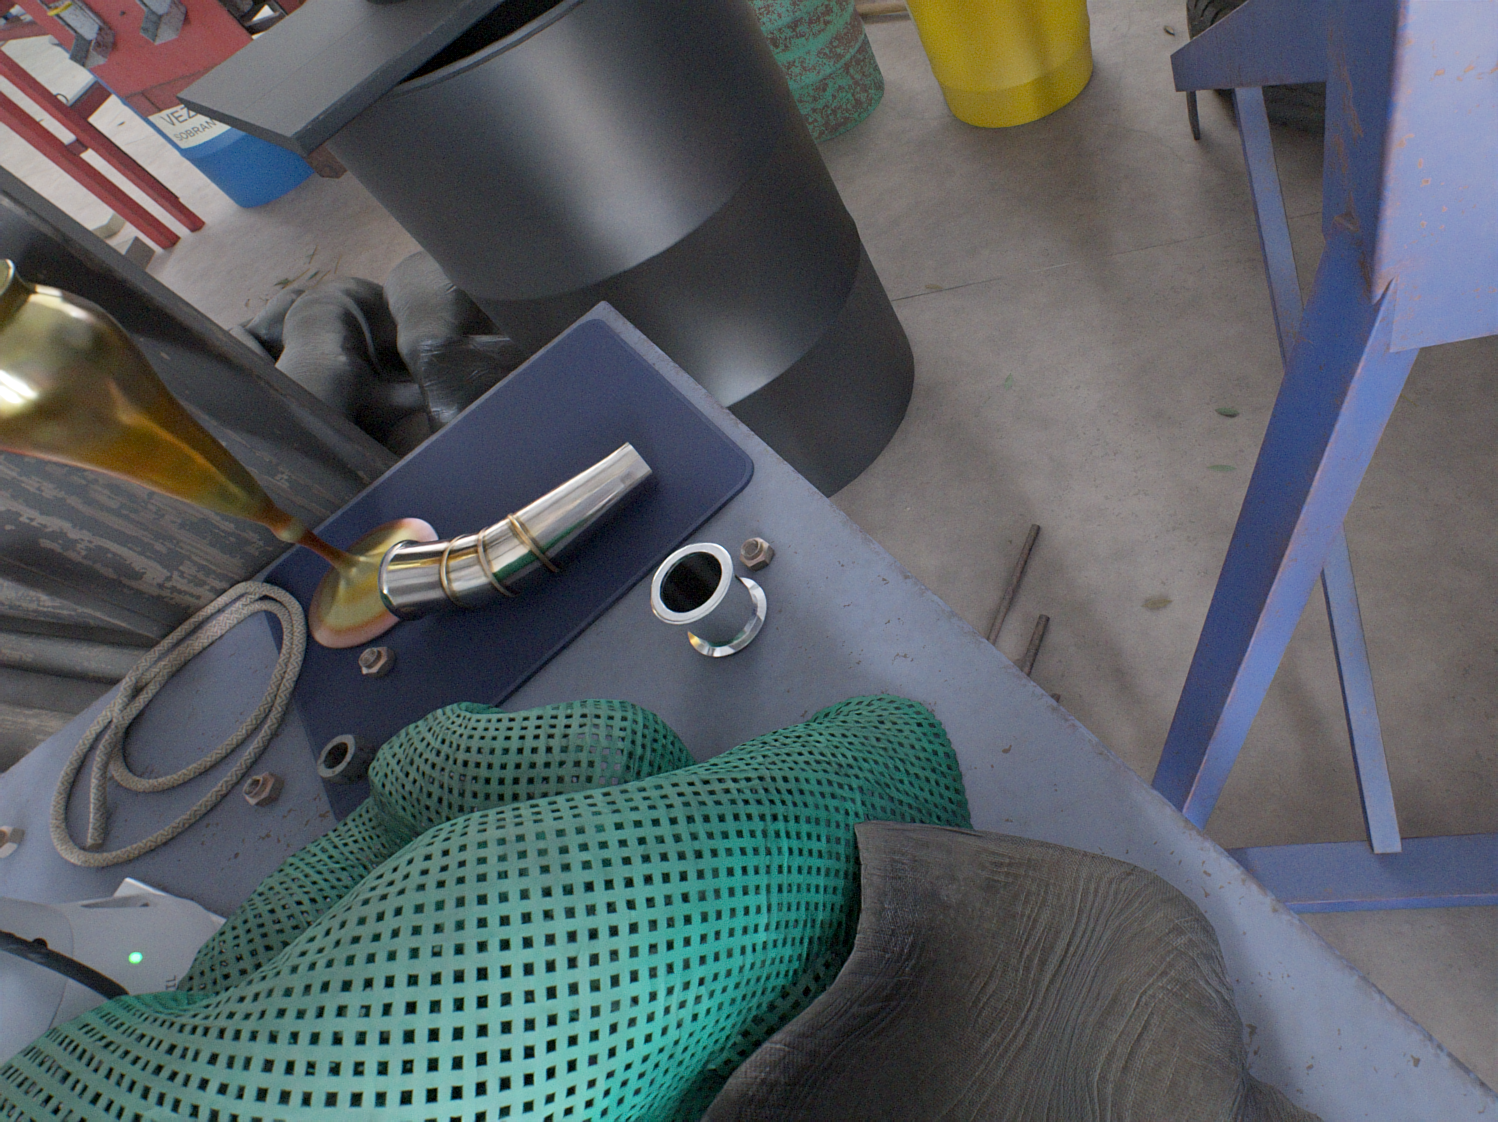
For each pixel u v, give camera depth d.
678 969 0.332
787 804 0.393
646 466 0.649
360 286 1.997
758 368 1.327
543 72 0.950
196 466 0.566
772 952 0.369
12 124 2.658
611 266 1.130
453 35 0.946
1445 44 0.334
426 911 0.312
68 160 2.758
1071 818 0.459
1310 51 0.565
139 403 0.525
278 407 0.701
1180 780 0.818
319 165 2.790
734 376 1.316
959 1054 0.386
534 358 0.820
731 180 1.155
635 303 1.178
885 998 0.390
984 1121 0.365
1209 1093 0.291
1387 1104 0.361
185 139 2.811
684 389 0.735
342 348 1.880
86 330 0.498
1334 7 0.411
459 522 0.715
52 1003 0.469
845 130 2.225
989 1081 0.375
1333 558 0.999
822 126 2.200
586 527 0.635
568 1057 0.306
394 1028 0.289
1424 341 0.459
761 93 1.179
